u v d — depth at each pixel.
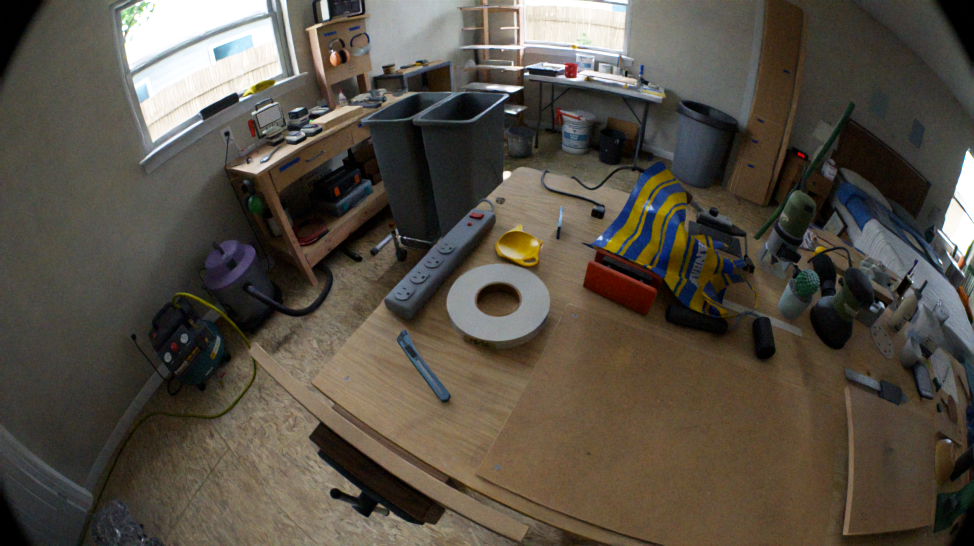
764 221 2.209
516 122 3.549
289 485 1.023
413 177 1.473
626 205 0.669
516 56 2.984
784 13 1.267
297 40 1.449
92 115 0.526
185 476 0.939
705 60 2.089
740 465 0.320
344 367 0.472
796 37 1.340
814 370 0.399
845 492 0.225
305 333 1.580
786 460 0.303
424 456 0.379
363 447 0.299
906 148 1.048
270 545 0.820
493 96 1.502
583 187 0.817
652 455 0.355
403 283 0.551
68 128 0.409
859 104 1.285
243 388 1.329
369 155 2.287
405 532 0.938
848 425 0.284
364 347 0.498
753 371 0.418
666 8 1.932
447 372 0.466
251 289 1.383
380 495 0.357
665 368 0.444
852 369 0.376
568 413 0.409
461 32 2.756
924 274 0.772
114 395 0.947
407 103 1.571
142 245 1.068
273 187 1.346
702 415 0.383
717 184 2.623
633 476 0.340
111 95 0.586
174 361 1.060
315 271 1.918
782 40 1.452
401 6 1.988
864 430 0.257
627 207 0.666
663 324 0.507
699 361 0.445
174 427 1.109
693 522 0.282
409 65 2.239
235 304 1.417
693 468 0.333
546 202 0.767
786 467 0.296
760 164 2.213
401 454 0.380
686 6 1.818
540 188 0.815
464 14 2.654
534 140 3.193
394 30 2.072
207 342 1.203
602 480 0.341
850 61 1.096
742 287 0.555
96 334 0.836
